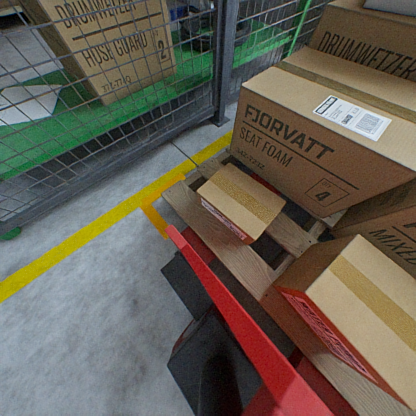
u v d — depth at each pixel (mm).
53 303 507
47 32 495
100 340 463
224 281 530
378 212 352
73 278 540
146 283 530
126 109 609
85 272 548
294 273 372
